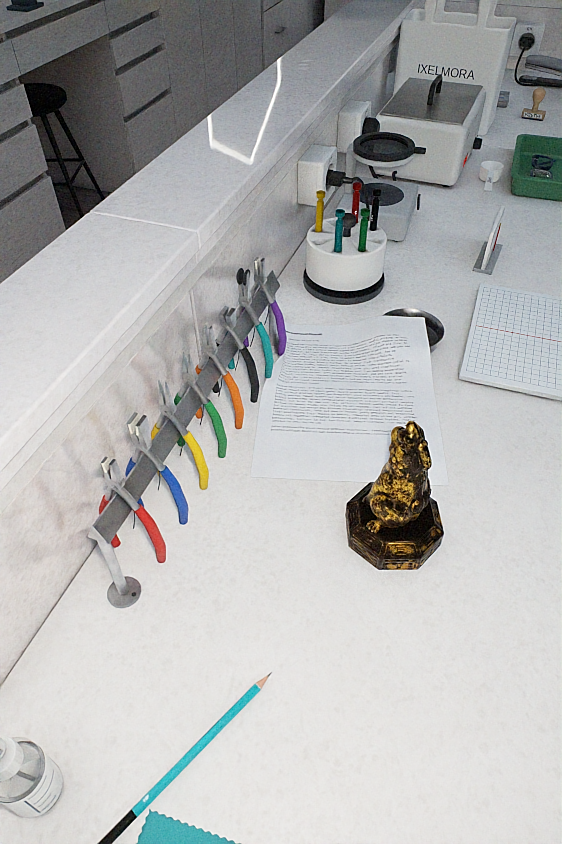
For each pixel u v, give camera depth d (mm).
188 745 477
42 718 492
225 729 485
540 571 580
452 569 583
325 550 599
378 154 935
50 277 555
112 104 2796
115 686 509
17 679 514
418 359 776
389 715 491
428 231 1035
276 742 477
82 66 2720
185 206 649
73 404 492
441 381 770
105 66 2681
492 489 649
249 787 456
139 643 535
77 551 578
